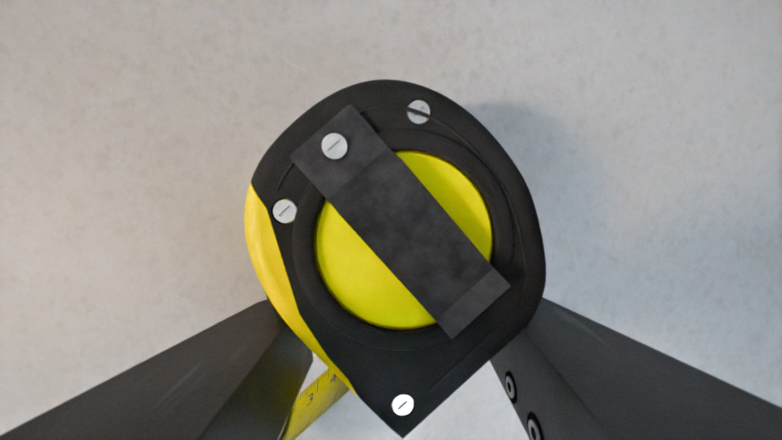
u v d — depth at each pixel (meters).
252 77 0.103
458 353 0.074
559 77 0.115
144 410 0.051
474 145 0.070
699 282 0.129
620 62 0.117
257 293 0.110
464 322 0.067
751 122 0.125
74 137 0.099
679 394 0.052
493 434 0.124
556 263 0.121
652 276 0.126
